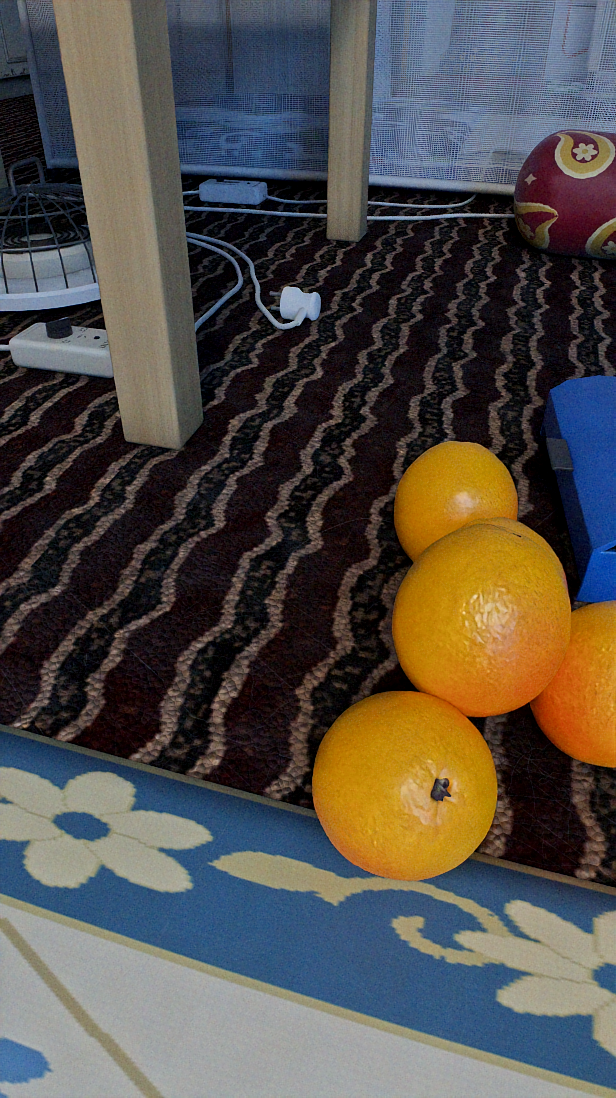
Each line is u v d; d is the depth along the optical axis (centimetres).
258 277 93.1
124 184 46.0
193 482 54.6
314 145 127.3
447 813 25.7
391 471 55.9
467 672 28.1
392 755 26.3
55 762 34.7
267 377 69.2
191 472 55.7
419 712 27.6
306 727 36.6
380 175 127.0
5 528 49.9
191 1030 25.6
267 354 73.5
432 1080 24.4
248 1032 25.6
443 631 28.2
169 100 46.0
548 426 56.1
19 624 42.4
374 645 41.2
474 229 112.8
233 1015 26.1
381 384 68.0
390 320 81.2
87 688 38.6
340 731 28.5
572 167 91.2
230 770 34.6
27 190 83.8
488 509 40.8
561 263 99.0
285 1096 24.0
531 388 67.6
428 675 29.3
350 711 29.6
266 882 30.1
